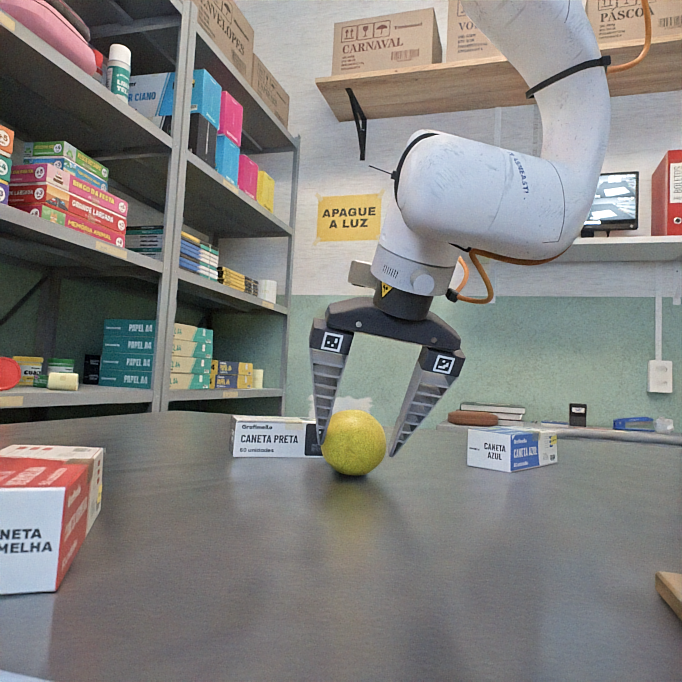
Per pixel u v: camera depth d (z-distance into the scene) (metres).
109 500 0.441
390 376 2.330
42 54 1.127
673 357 2.035
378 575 0.303
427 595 0.278
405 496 0.514
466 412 1.760
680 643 0.241
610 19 1.910
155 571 0.292
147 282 1.797
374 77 2.119
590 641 0.238
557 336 2.155
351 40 2.184
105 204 1.394
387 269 0.486
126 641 0.217
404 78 2.116
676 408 2.017
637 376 2.063
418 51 2.094
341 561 0.323
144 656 0.206
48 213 1.223
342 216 2.459
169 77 1.772
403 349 2.325
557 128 0.421
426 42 2.088
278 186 2.565
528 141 2.257
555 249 0.408
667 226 1.842
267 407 2.478
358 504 0.471
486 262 2.252
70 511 0.279
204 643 0.218
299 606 0.257
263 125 2.330
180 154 1.602
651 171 2.115
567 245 0.408
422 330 0.524
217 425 1.098
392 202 0.481
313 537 0.368
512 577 0.311
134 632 0.224
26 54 1.179
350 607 0.259
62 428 0.915
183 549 0.330
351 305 0.519
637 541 0.403
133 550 0.324
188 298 2.257
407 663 0.211
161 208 2.203
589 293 2.137
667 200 1.850
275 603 0.259
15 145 1.567
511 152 0.394
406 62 2.105
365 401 2.351
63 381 1.255
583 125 0.396
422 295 0.498
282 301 2.505
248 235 2.542
